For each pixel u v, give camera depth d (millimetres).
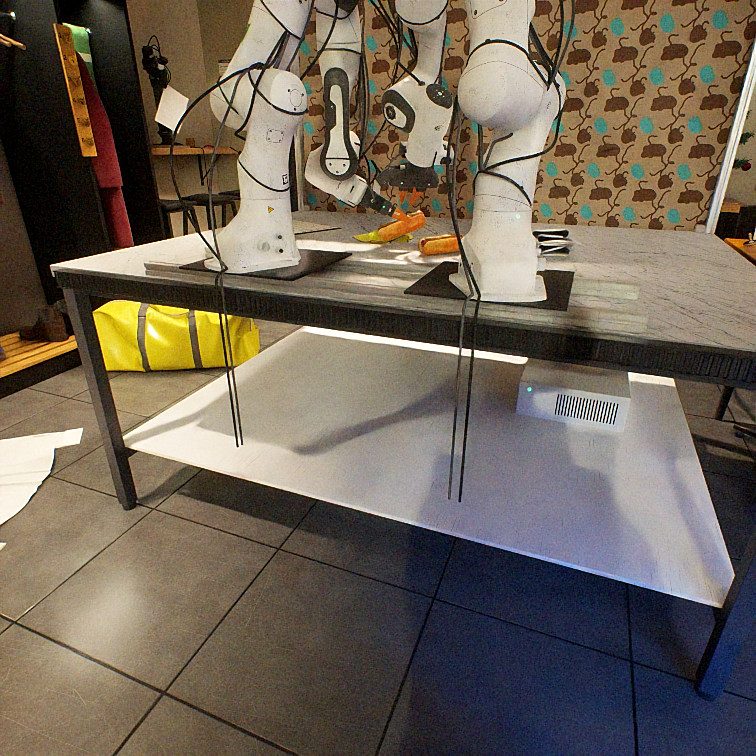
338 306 993
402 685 1107
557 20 1758
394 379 1995
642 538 1194
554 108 897
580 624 1248
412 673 1131
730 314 944
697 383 2514
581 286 1062
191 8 3675
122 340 2558
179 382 2500
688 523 1242
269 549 1474
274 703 1069
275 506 1649
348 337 2426
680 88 1705
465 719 1041
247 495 1700
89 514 1610
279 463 1468
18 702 1069
